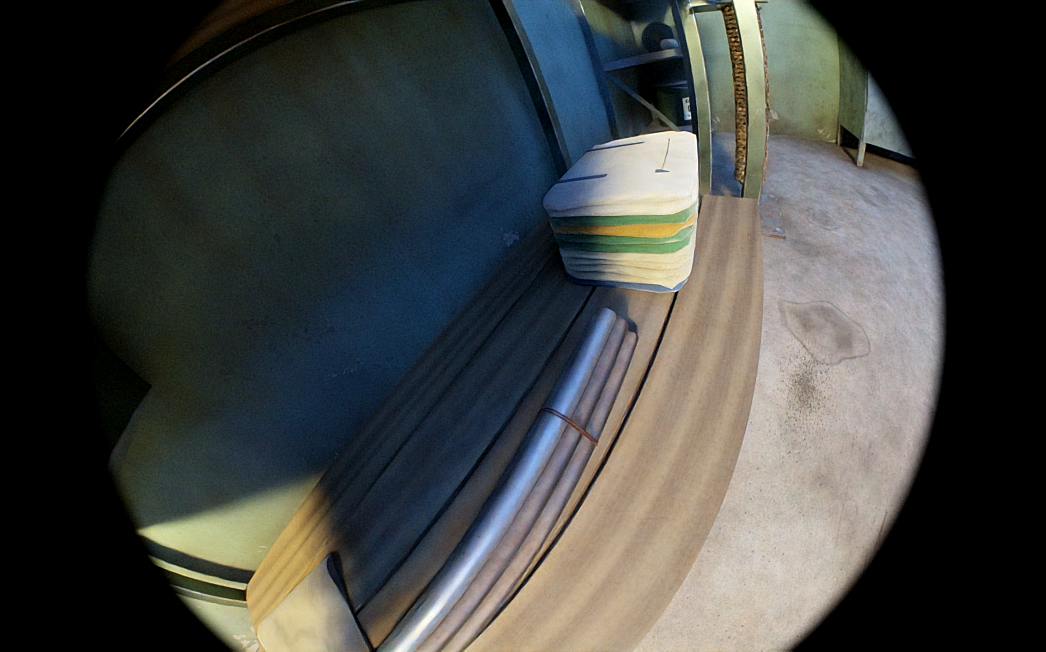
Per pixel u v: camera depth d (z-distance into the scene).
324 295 0.370
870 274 0.295
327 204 0.336
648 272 0.346
